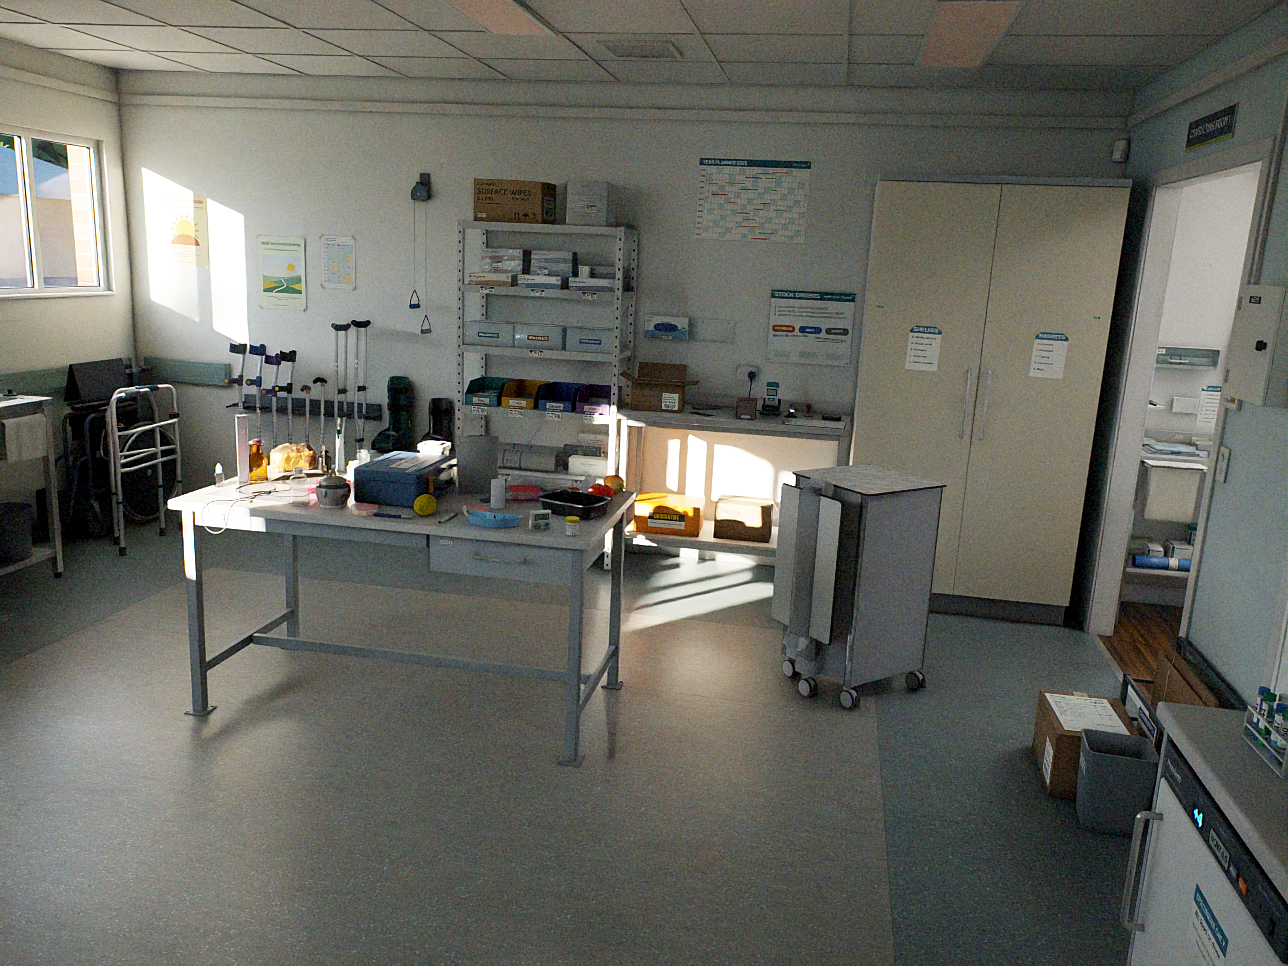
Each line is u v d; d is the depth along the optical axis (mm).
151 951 2482
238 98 5851
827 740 3730
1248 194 5016
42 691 3834
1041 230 4668
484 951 2530
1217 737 1852
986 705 4100
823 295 5476
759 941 2615
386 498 3579
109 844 2903
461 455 3786
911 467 4997
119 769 3305
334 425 6188
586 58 4821
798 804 3281
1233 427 3427
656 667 4314
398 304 5952
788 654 4265
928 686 4257
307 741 3540
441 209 5788
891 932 2677
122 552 5451
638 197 5567
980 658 4594
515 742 3600
